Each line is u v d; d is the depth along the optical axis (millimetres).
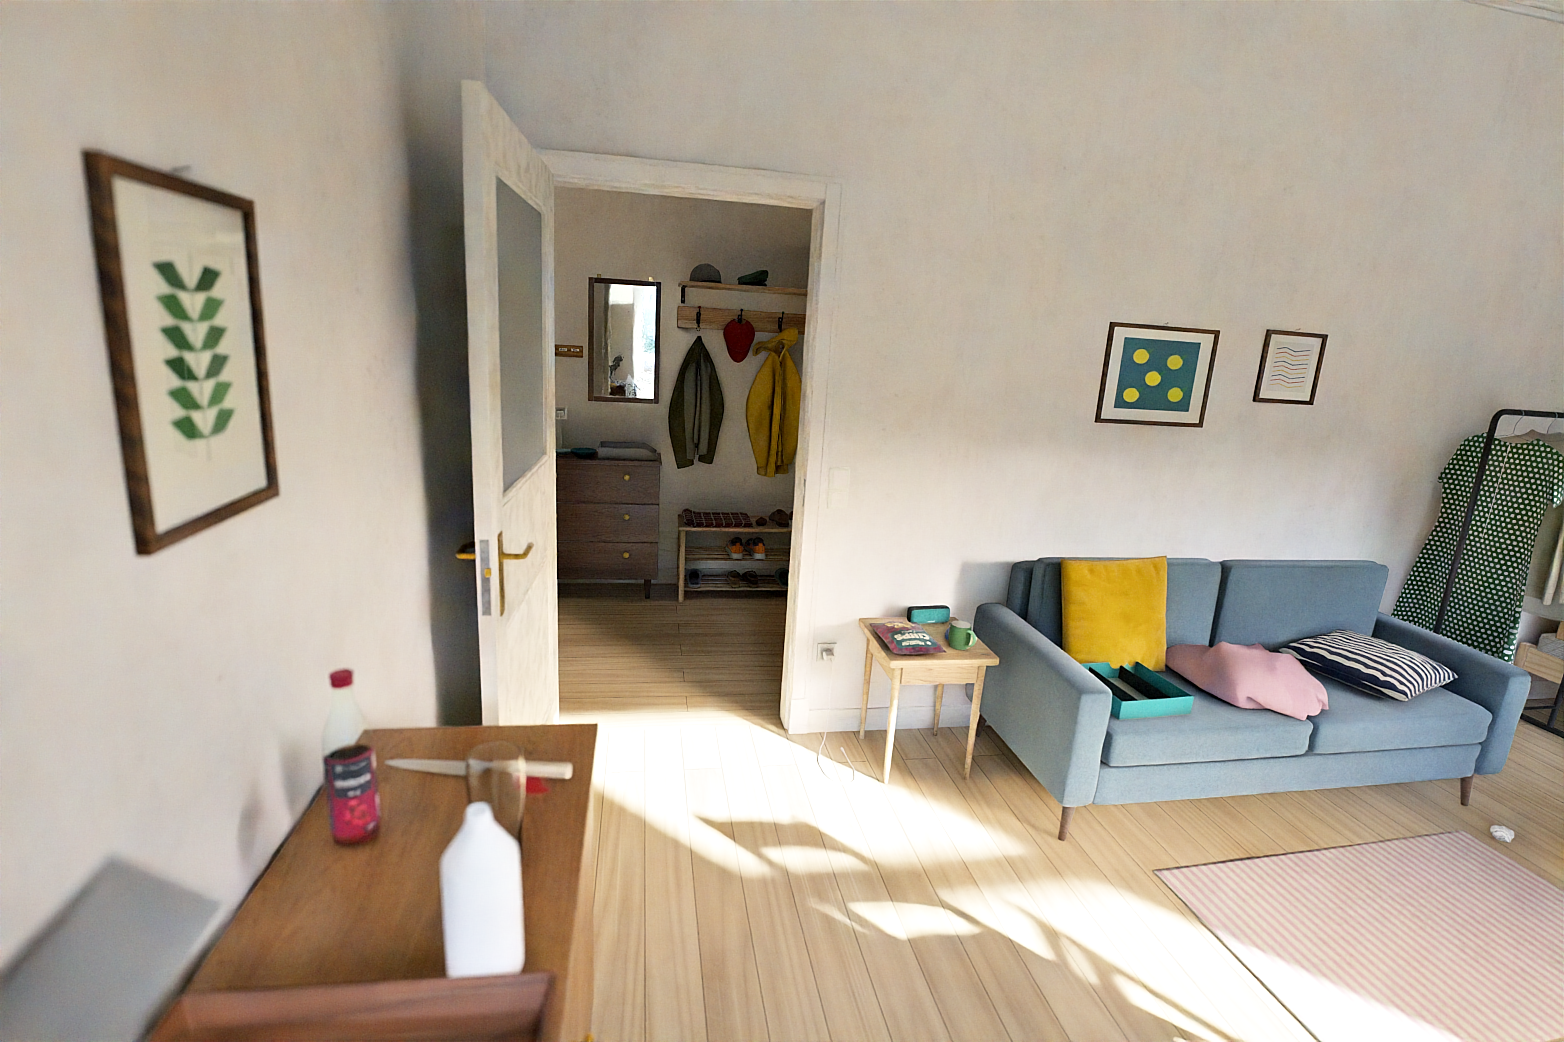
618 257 4361
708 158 2552
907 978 1945
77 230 682
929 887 2282
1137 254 2903
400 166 1591
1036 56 2657
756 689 3500
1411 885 2385
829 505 2922
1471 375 3318
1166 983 1969
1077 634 2746
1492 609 3100
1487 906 2301
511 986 834
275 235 1059
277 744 1093
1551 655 3625
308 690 1196
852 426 2871
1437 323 3220
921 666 2669
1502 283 3231
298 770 1162
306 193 1153
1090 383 3000
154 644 808
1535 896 2354
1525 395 3400
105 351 724
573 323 4406
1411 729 2626
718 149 2550
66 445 676
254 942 905
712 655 3838
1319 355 3142
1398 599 3461
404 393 1658
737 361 4621
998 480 3032
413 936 934
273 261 1056
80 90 678
